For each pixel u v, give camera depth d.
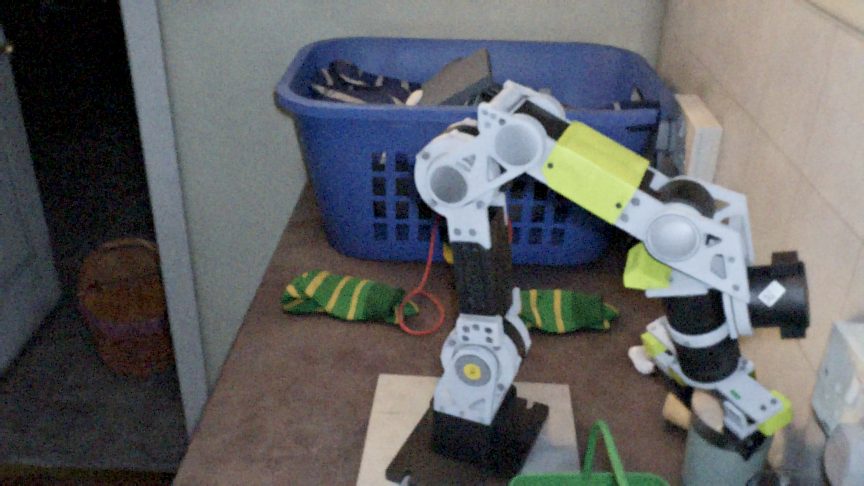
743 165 1.023
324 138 1.171
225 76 1.550
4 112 2.453
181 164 1.640
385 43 1.446
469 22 1.482
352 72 1.364
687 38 1.299
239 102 1.573
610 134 1.147
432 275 1.254
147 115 1.578
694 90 1.249
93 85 5.038
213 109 1.582
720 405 0.817
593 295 1.137
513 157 0.693
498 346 0.798
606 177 0.677
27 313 2.621
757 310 0.683
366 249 1.280
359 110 1.118
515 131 0.682
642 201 0.678
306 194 1.506
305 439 0.925
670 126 1.207
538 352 1.081
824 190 0.795
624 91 1.393
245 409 0.968
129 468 2.151
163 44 1.527
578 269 1.279
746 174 1.011
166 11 1.498
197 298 1.788
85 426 2.292
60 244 3.228
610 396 1.003
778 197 0.908
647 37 1.480
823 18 0.812
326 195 1.244
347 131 1.156
